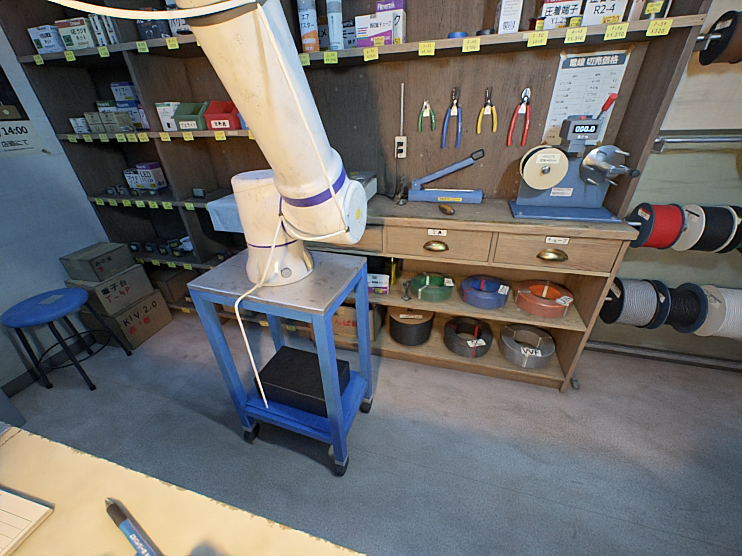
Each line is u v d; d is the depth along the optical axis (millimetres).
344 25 1133
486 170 1311
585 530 936
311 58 1082
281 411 1096
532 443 1180
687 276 1301
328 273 885
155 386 1499
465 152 1300
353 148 1424
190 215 1585
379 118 1329
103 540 324
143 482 374
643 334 1481
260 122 493
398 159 1392
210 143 1623
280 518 993
